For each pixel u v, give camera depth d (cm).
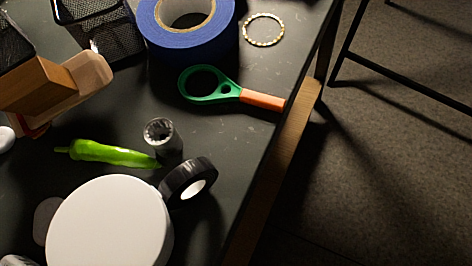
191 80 47.8
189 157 42.7
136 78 48.7
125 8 43.8
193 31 45.3
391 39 150.8
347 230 117.8
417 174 124.1
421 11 156.1
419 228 116.1
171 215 39.8
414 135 130.6
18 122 42.3
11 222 41.1
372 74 143.9
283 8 52.1
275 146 112.1
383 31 153.1
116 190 34.4
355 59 129.9
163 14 49.5
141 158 40.0
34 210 41.5
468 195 119.4
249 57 48.6
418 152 127.6
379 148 129.6
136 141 44.4
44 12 56.1
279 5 52.4
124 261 31.3
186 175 34.6
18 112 38.9
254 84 46.6
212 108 45.5
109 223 32.9
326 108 138.8
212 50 46.4
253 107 45.0
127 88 48.1
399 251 113.5
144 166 40.2
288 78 46.5
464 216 116.5
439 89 138.2
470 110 115.9
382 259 112.9
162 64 49.4
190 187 39.2
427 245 113.6
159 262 32.2
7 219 41.3
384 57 147.1
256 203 104.5
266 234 119.5
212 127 44.3
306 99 118.7
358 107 137.8
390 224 117.4
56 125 46.5
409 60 145.3
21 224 40.9
